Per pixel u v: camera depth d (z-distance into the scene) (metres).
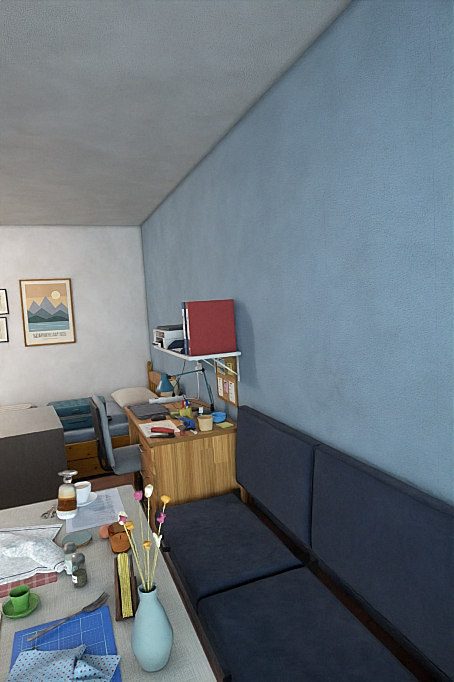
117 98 1.988
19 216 4.234
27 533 1.477
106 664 0.905
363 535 1.412
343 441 1.697
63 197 3.644
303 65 1.716
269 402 2.288
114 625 1.026
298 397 1.997
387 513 1.312
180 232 3.570
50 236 4.758
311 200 1.753
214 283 2.916
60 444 2.436
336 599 1.506
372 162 1.406
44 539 1.385
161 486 2.445
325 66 1.586
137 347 5.185
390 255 1.369
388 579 1.308
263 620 1.430
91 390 5.022
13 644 0.979
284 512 1.911
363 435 1.578
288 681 1.185
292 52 1.701
